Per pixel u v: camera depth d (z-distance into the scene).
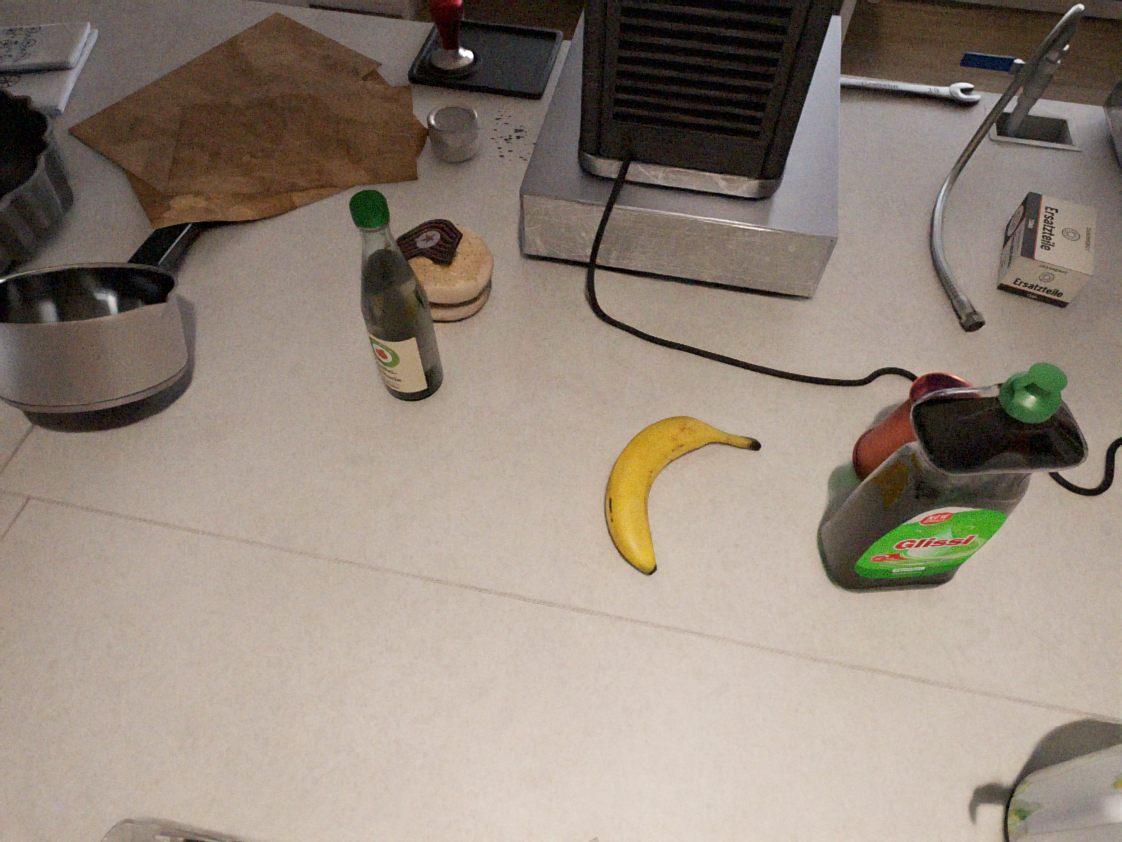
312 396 0.754
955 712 0.594
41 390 0.638
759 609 0.638
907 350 0.790
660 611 0.637
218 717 0.589
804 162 0.792
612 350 0.788
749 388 0.763
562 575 0.654
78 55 1.047
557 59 1.071
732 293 0.832
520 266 0.852
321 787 0.563
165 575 0.652
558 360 0.780
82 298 0.757
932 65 2.610
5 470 0.707
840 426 0.738
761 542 0.671
